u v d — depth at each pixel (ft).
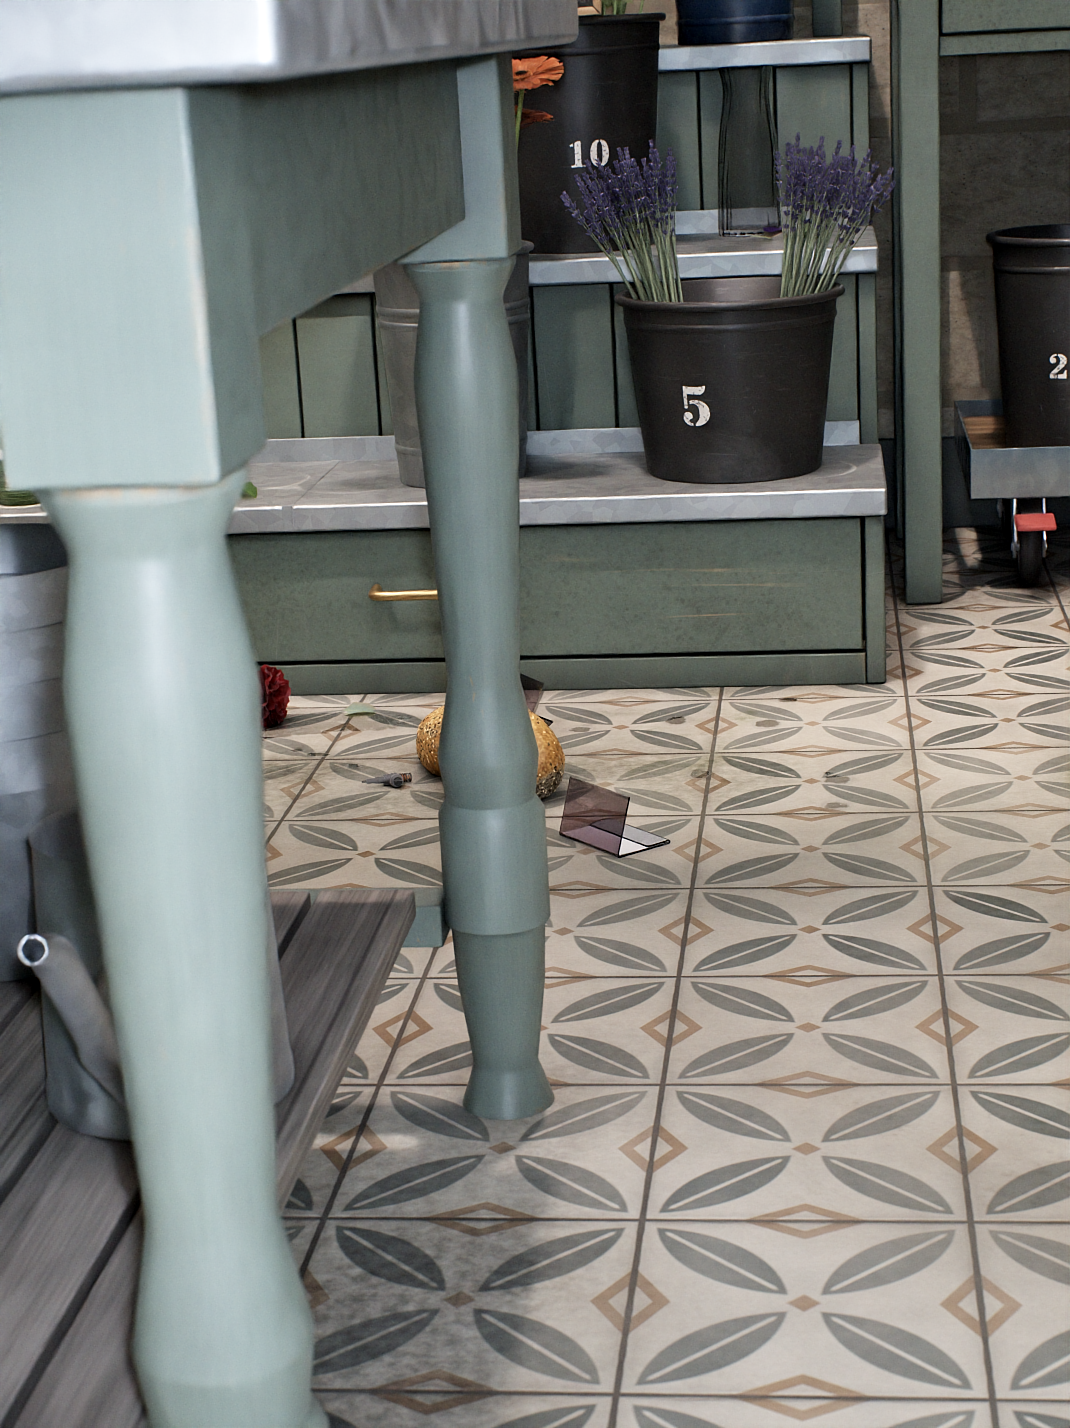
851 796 7.568
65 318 2.528
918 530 9.866
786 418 8.748
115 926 2.752
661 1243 4.860
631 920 6.619
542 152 9.457
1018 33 9.324
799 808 7.479
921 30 9.334
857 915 6.569
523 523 8.748
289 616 8.981
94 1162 4.069
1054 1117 5.319
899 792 7.582
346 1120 5.487
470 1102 5.496
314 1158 5.309
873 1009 5.945
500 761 5.222
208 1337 2.865
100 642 2.649
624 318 8.928
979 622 9.618
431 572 8.875
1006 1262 4.717
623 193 8.826
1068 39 9.310
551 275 9.395
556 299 9.457
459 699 5.226
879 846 7.102
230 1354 2.869
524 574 8.839
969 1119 5.331
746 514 8.649
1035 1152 5.162
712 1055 5.730
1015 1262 4.715
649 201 8.937
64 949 3.514
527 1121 5.434
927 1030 5.806
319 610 8.962
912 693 8.671
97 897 2.768
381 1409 4.325
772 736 8.242
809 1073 5.605
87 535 2.618
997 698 8.552
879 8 10.835
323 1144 5.374
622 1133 5.351
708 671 8.867
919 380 9.700
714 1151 5.243
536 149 9.465
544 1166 5.215
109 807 2.698
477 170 4.866
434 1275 4.782
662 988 6.142
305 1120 4.186
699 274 9.333
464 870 5.294
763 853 7.094
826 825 7.310
